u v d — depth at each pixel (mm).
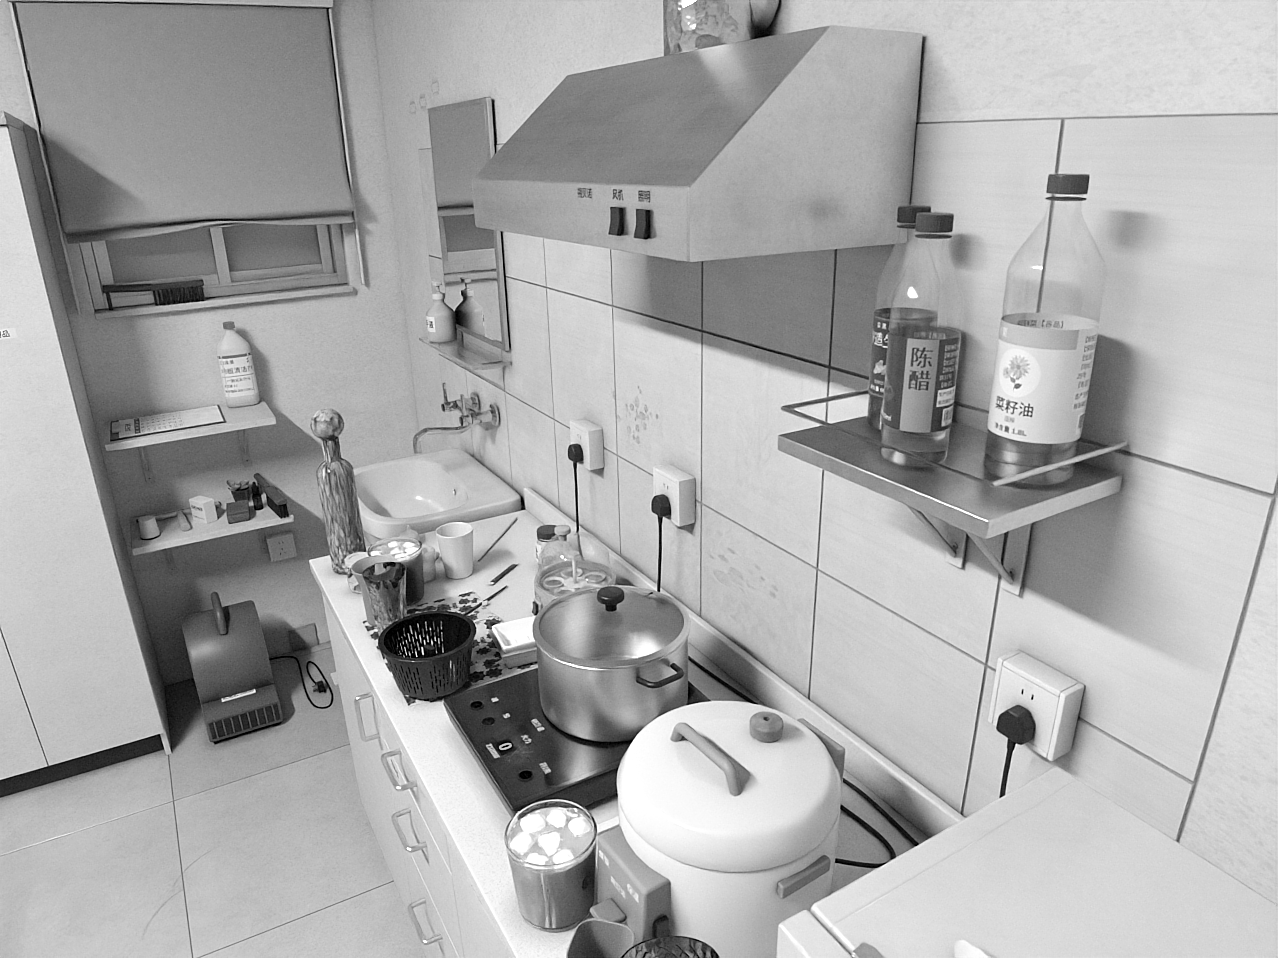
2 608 2174
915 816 1136
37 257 1987
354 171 2691
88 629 2300
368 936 1927
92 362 2482
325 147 2597
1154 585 801
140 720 2447
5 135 1882
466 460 2504
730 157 823
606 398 1720
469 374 2433
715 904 888
